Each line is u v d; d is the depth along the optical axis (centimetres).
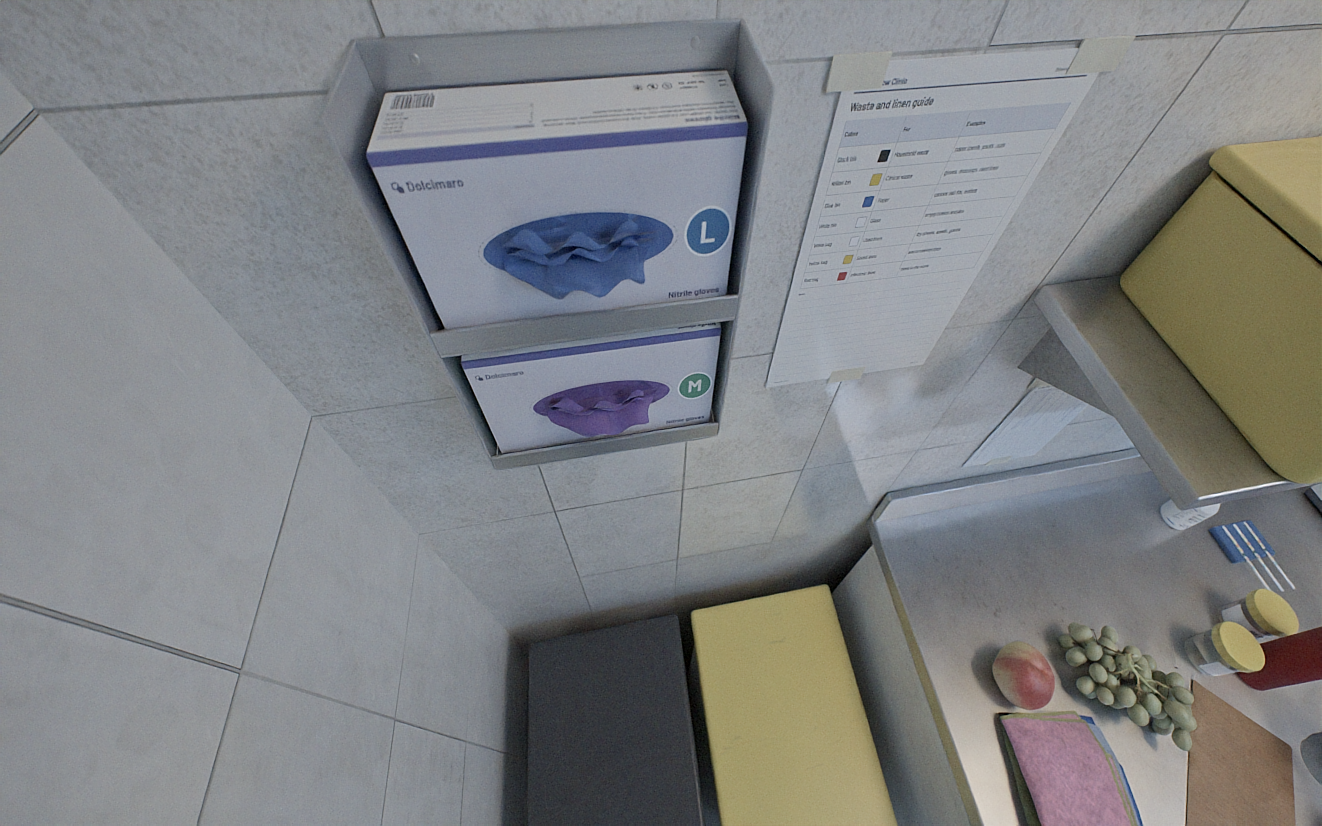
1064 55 33.3
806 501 82.6
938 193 40.0
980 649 80.5
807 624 98.4
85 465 26.6
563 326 33.7
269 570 39.1
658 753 86.7
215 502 34.7
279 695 38.9
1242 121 40.5
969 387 64.4
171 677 30.2
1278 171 39.1
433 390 46.8
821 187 37.6
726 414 58.8
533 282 30.2
